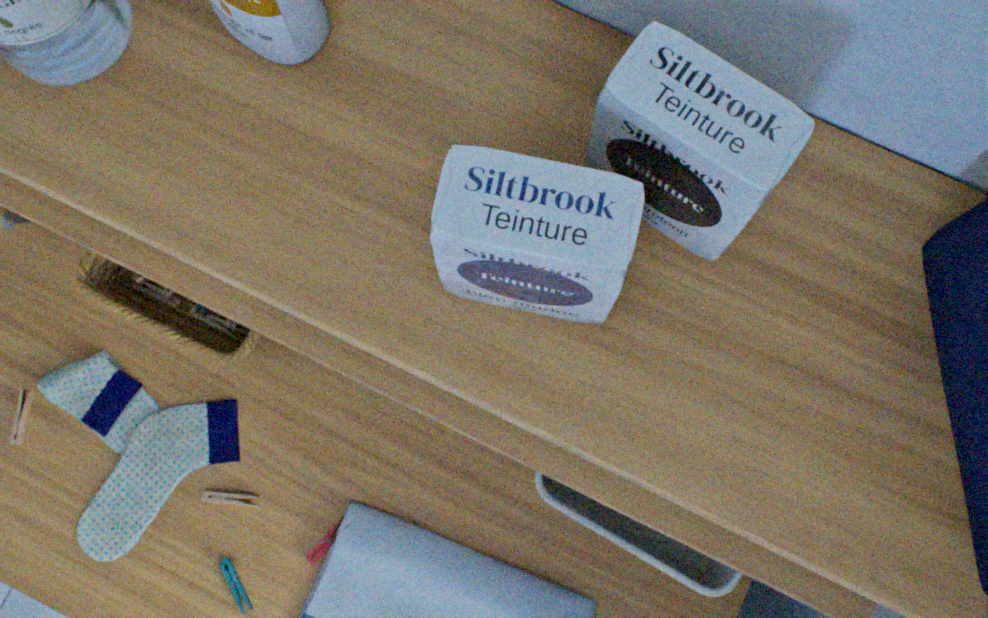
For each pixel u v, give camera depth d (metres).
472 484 1.220
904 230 0.545
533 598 1.183
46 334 1.258
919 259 0.542
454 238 0.420
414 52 0.567
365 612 1.174
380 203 0.546
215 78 0.563
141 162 0.551
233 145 0.553
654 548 1.197
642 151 0.464
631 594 1.192
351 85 0.562
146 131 0.555
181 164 0.551
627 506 0.823
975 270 0.476
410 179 0.550
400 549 1.194
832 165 0.554
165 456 1.219
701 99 0.433
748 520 0.509
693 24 0.534
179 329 1.211
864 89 0.516
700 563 1.196
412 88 0.562
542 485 1.133
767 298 0.536
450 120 0.558
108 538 1.198
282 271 0.537
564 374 0.525
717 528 0.820
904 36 0.461
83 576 1.191
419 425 1.236
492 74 0.565
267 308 0.859
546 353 0.528
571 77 0.565
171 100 0.559
